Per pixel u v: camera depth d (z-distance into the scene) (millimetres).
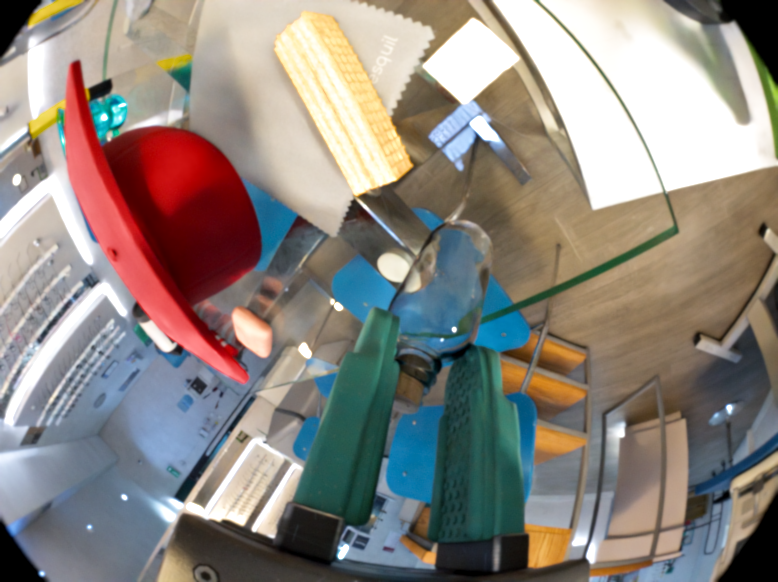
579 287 859
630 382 986
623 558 497
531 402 435
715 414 694
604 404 1170
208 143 169
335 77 93
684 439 722
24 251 443
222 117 156
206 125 167
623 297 779
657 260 623
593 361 1032
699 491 240
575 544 1771
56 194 572
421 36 86
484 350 97
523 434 409
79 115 53
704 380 690
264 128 152
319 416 1353
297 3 86
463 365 101
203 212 165
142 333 2289
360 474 51
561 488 2398
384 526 4941
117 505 1620
